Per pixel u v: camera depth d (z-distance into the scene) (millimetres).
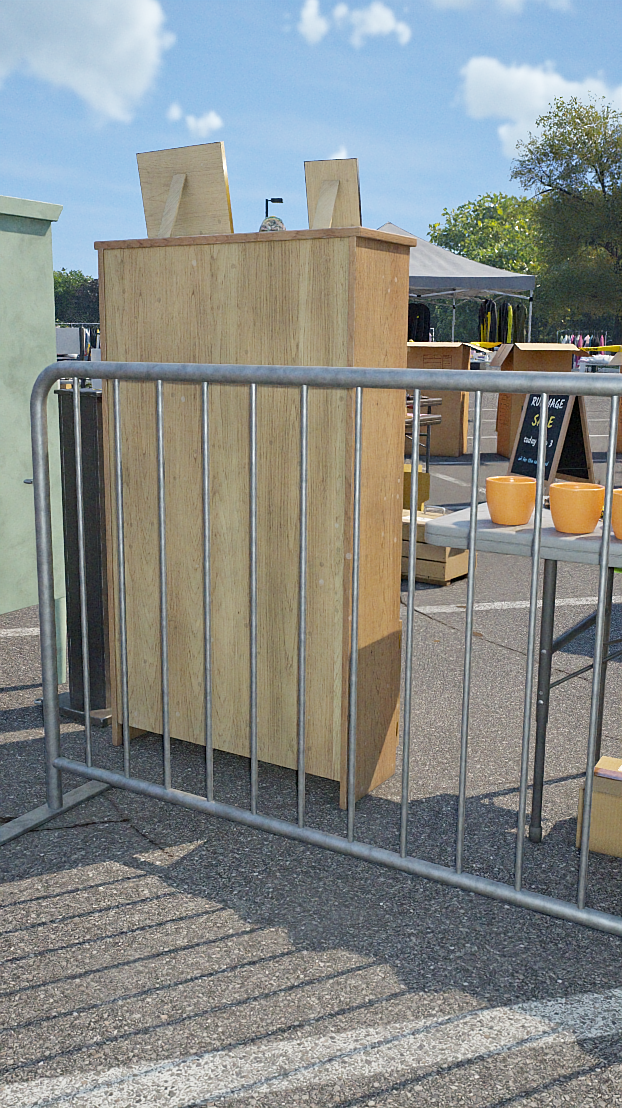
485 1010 1803
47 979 1877
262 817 2208
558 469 7230
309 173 2471
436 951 1977
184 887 2199
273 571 2575
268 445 2520
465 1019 1778
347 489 2417
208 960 1940
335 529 2458
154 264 2613
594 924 1842
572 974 1909
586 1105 1580
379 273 2408
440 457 10715
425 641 4047
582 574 5272
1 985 1858
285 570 2555
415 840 2419
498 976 1901
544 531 2281
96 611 3138
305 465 2008
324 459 2442
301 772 2135
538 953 1974
